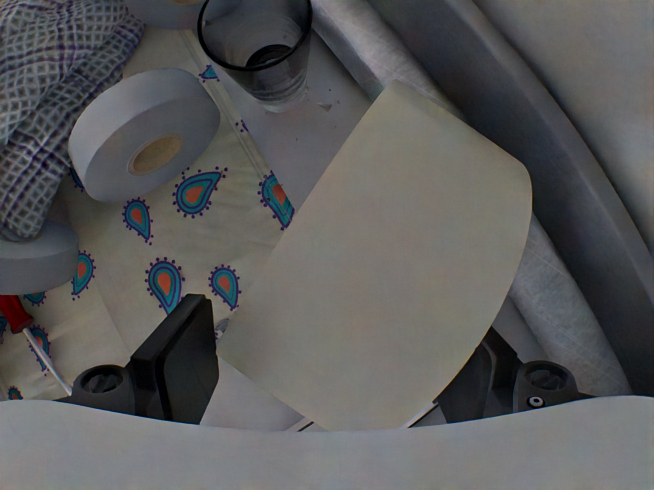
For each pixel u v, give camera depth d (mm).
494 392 60
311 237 75
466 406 68
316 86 206
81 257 202
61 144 170
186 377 79
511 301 173
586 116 131
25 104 150
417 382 70
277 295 77
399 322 71
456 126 96
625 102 106
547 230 174
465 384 71
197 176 203
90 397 54
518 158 165
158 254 197
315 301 75
